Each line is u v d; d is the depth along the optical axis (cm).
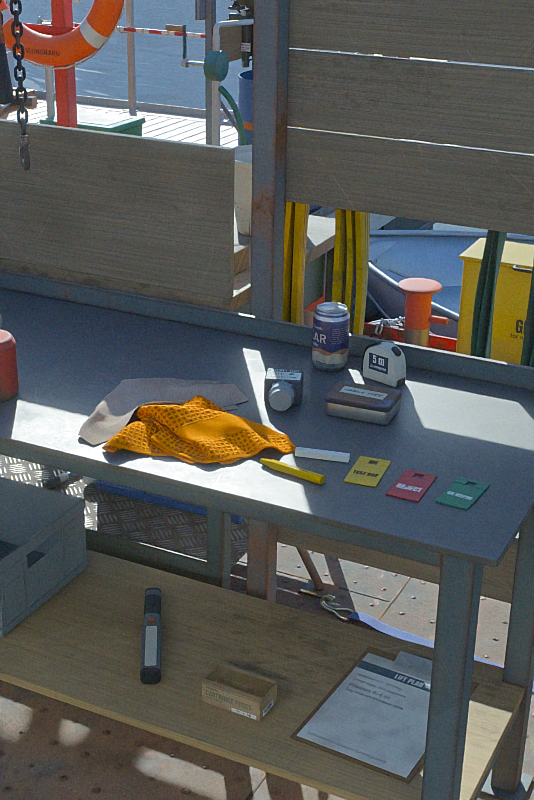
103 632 245.3
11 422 201.6
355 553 262.0
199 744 216.1
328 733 217.5
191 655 238.8
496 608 302.4
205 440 191.2
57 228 259.6
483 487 183.1
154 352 231.0
